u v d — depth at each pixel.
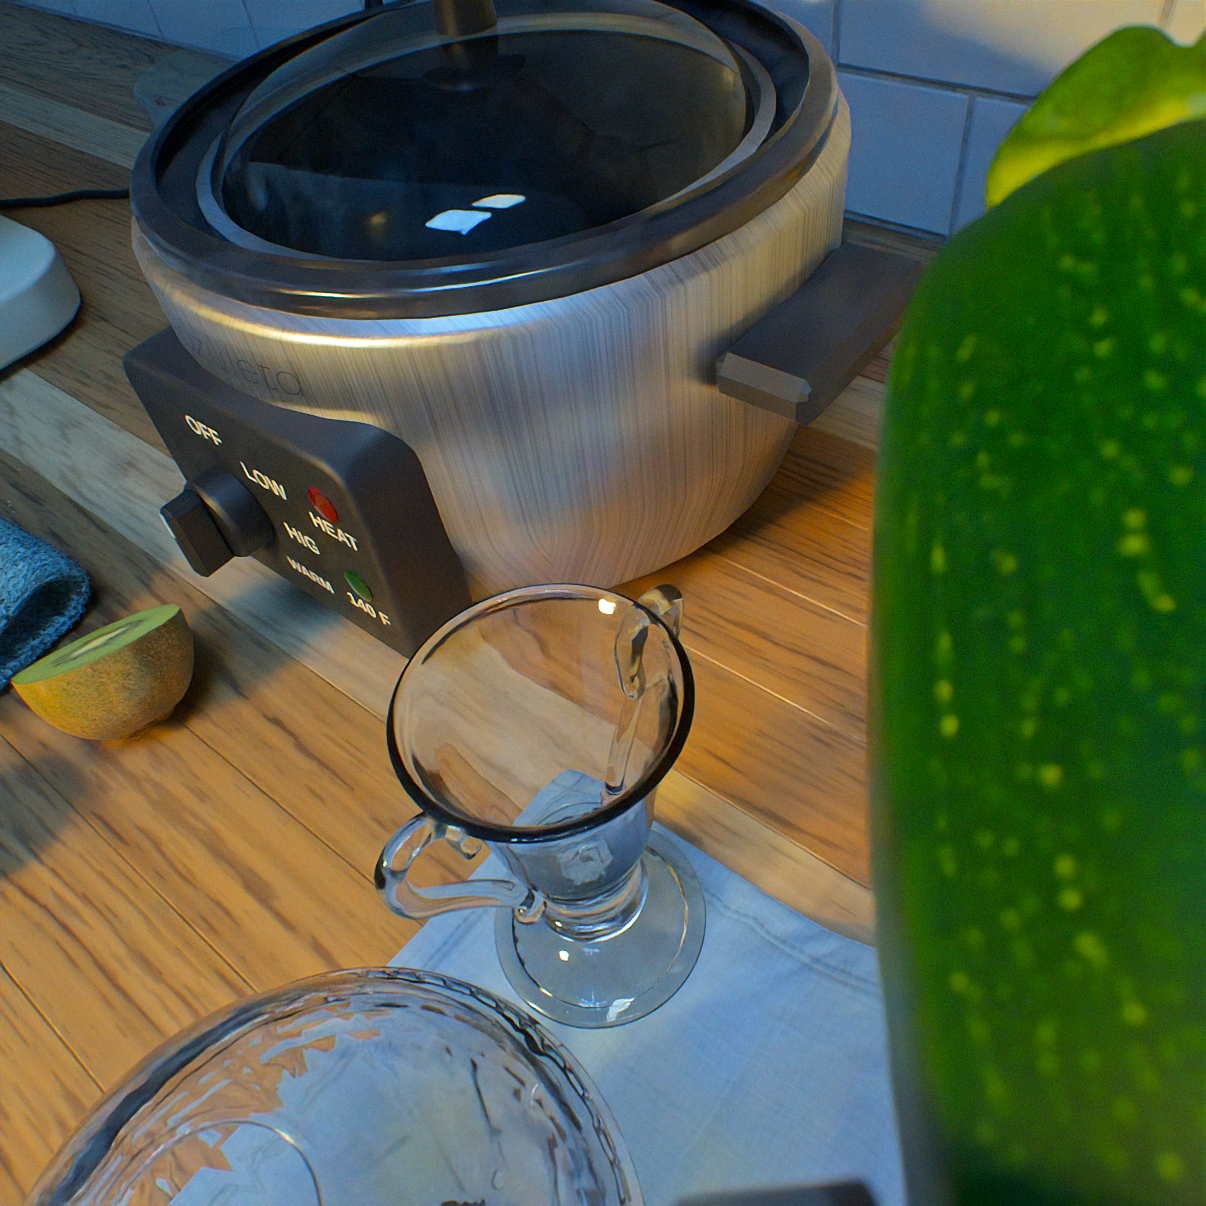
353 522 0.287
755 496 0.375
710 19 0.380
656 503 0.320
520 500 0.304
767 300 0.293
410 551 0.306
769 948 0.282
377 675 0.366
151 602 0.405
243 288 0.269
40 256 0.538
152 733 0.359
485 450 0.288
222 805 0.335
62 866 0.326
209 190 0.321
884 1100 0.242
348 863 0.316
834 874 0.296
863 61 0.490
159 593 0.408
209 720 0.360
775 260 0.286
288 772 0.341
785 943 0.282
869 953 0.269
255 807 0.333
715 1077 0.260
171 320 0.313
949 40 0.458
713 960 0.281
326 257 0.282
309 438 0.283
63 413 0.504
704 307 0.276
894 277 0.303
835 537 0.389
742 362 0.284
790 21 0.351
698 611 0.371
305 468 0.284
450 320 0.260
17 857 0.330
